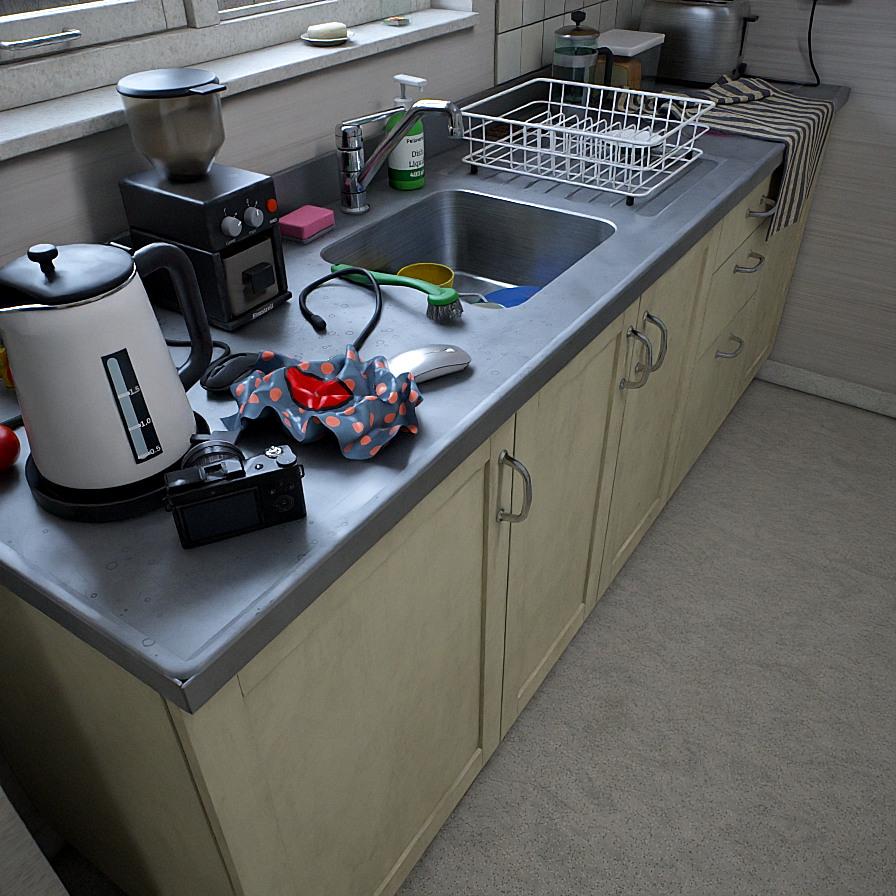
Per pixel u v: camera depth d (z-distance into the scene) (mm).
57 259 707
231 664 658
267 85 1254
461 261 1576
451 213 1527
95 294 675
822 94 2041
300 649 796
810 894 1353
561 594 1510
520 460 1094
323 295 1150
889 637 1788
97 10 1109
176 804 807
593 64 1786
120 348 705
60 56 1076
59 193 1031
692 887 1363
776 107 1928
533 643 1463
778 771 1532
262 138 1281
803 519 2101
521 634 1358
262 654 729
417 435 875
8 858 808
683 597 1888
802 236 2353
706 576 1941
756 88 1985
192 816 796
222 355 1003
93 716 813
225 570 714
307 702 843
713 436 2398
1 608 798
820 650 1761
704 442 2146
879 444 2360
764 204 1806
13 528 761
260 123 1267
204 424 857
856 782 1513
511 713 1466
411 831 1249
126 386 720
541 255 1474
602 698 1666
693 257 1471
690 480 2234
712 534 2059
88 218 1076
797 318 2489
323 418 823
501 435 1013
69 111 1034
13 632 821
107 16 1123
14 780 1293
